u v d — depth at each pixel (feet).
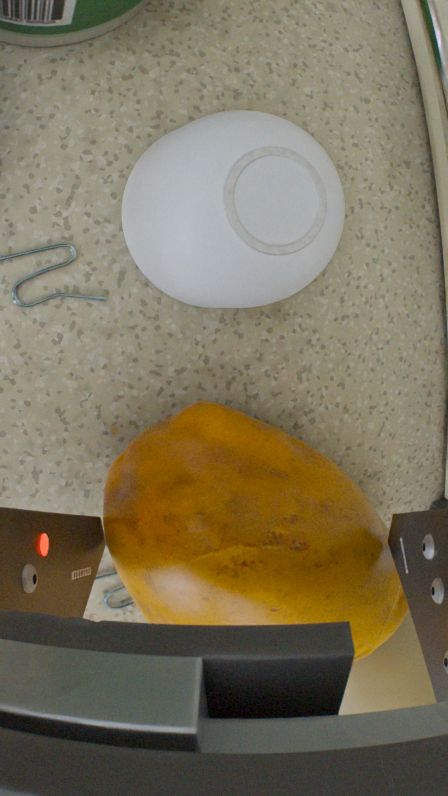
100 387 0.562
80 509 0.589
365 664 0.616
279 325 0.617
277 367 0.631
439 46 0.399
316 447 0.680
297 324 0.625
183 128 0.434
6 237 0.484
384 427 0.713
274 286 0.455
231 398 0.620
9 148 0.458
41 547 0.340
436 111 0.566
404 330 0.684
